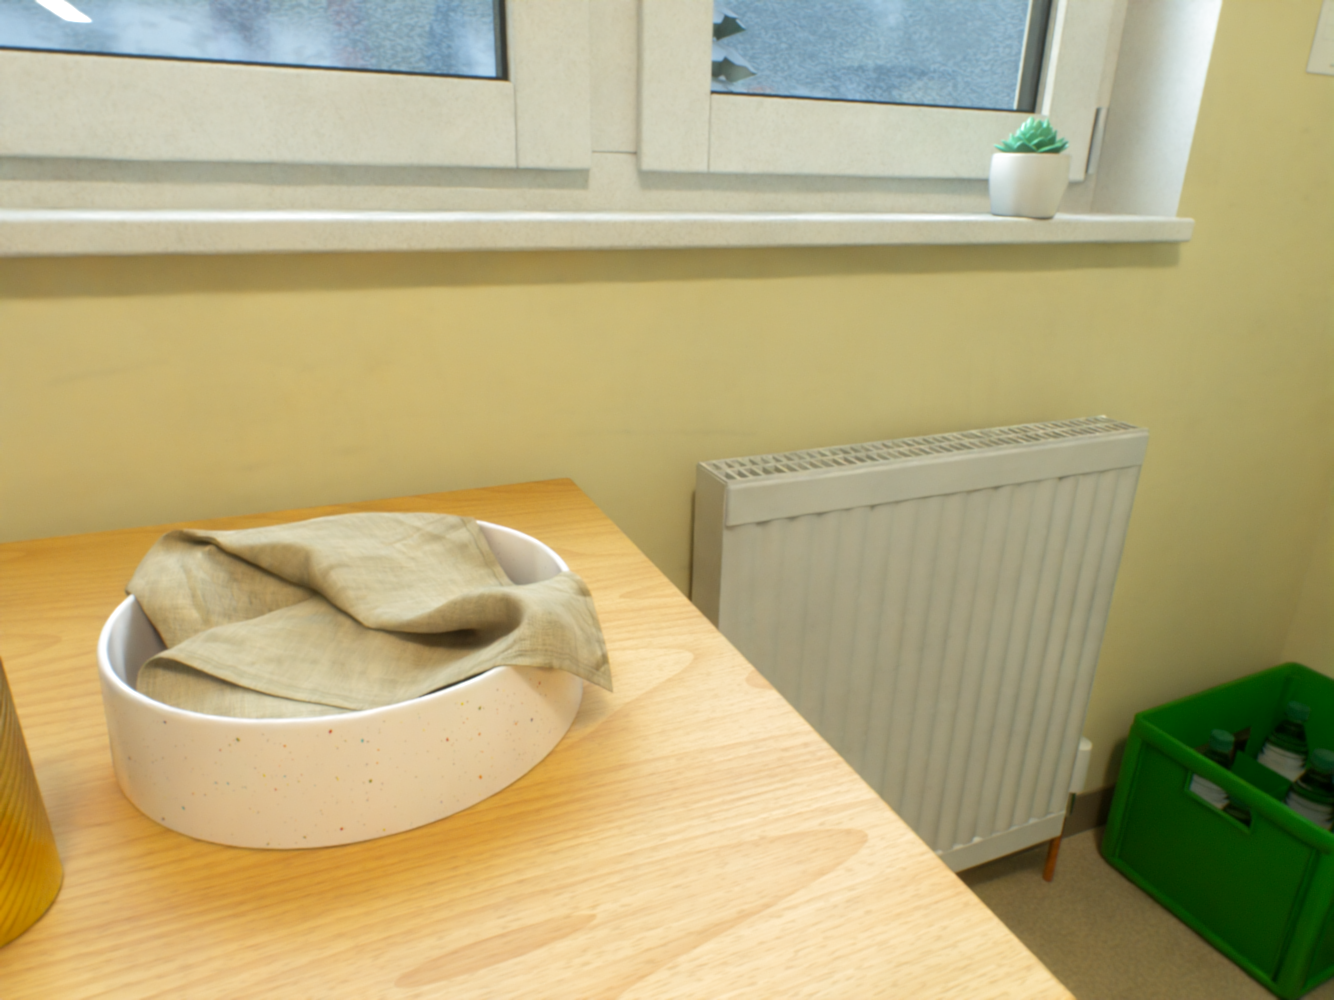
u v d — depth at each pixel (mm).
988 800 1163
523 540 542
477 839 381
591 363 842
